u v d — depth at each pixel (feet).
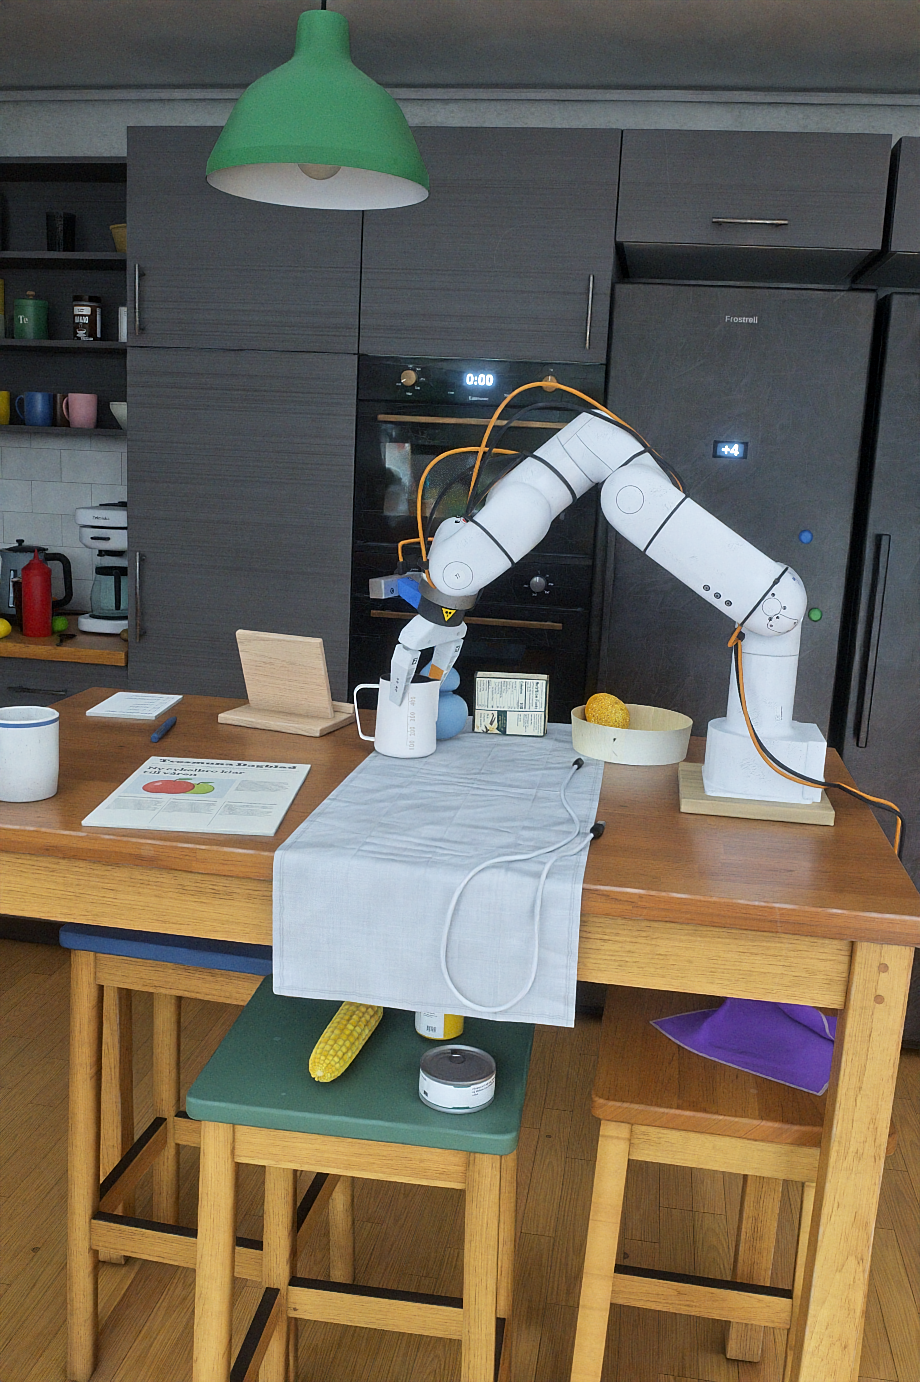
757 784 4.807
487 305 9.340
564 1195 7.951
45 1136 8.308
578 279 9.195
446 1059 4.453
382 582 5.215
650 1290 5.787
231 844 4.163
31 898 4.392
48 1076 9.085
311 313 9.567
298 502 9.884
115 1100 6.816
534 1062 9.676
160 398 9.898
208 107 11.298
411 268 9.377
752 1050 4.853
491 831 4.433
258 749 5.432
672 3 8.573
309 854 4.093
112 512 10.887
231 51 10.154
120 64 10.637
